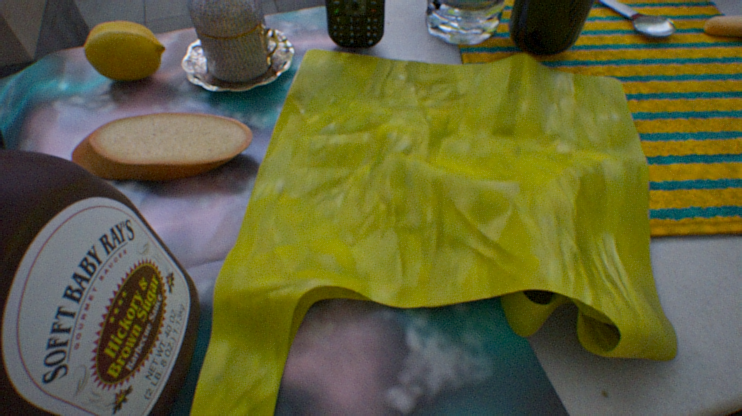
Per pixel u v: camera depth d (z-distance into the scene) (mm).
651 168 362
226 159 346
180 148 353
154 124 370
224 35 385
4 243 146
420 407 257
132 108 410
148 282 219
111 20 2056
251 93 425
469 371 270
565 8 397
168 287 239
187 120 372
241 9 377
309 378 268
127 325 203
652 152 373
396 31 489
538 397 261
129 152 351
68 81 432
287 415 255
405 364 272
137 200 348
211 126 368
